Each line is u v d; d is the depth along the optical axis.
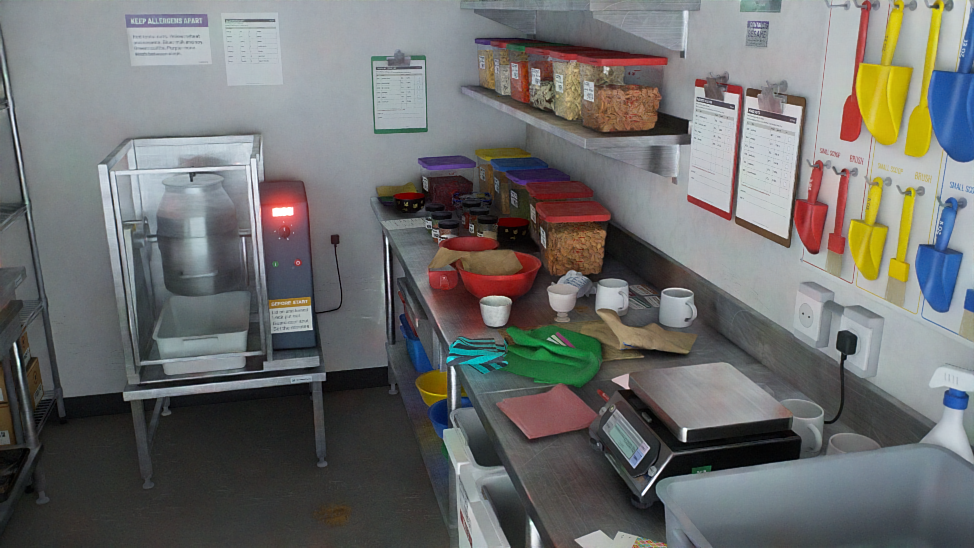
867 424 1.614
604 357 1.987
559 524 1.356
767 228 1.892
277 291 3.101
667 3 2.138
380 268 3.788
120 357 3.630
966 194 1.352
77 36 3.237
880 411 1.576
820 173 1.675
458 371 1.972
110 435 3.512
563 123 2.463
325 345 3.832
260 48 3.402
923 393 1.493
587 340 2.009
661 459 1.377
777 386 1.843
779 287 1.908
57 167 3.354
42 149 3.323
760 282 1.983
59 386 3.568
